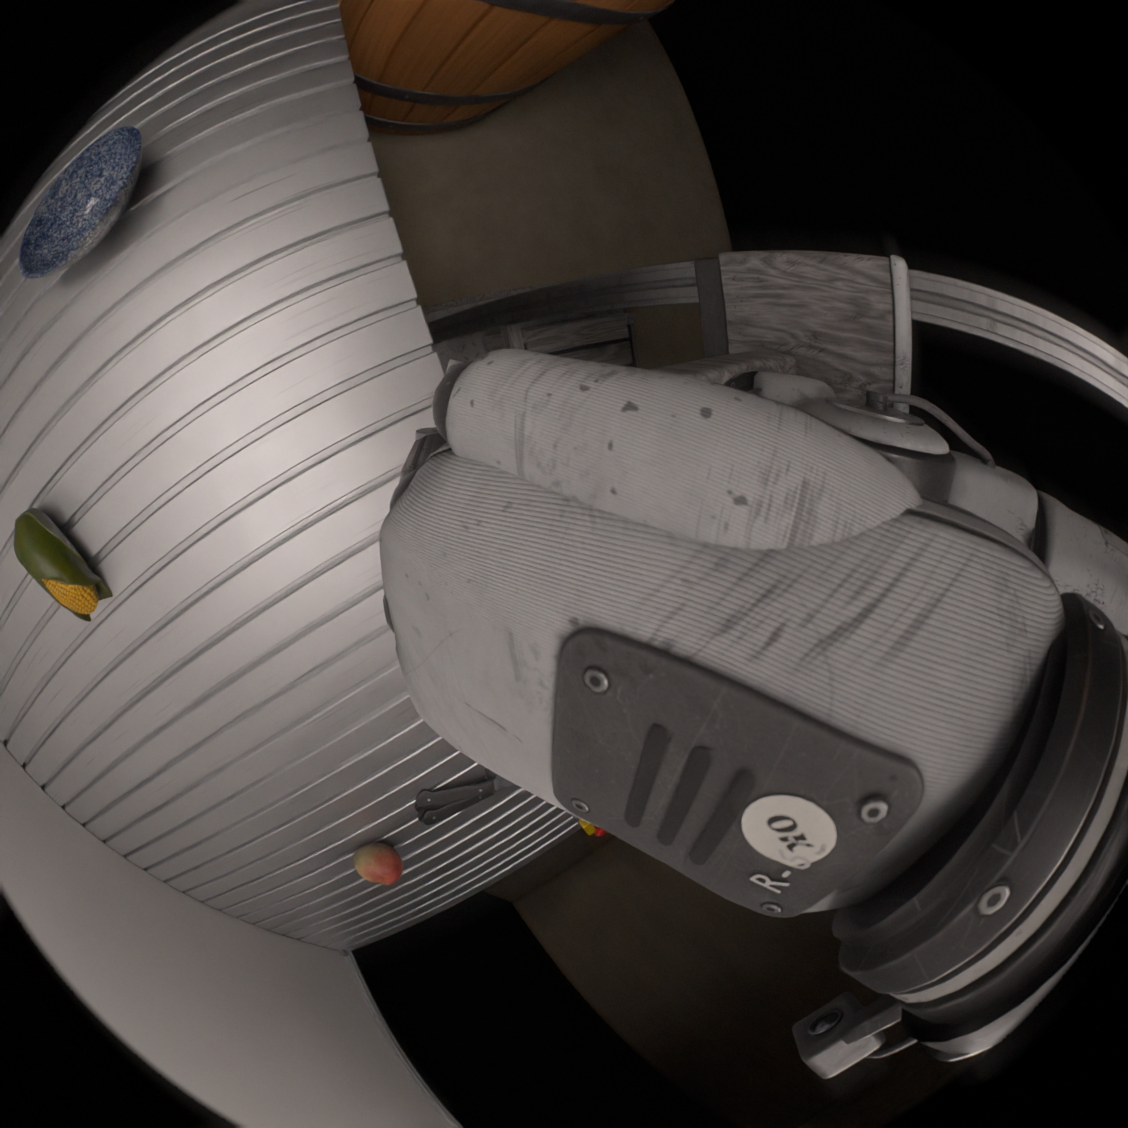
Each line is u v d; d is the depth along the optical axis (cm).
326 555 38.6
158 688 30.5
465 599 5.3
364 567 41.4
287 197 21.3
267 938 48.3
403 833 60.4
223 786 38.6
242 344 26.0
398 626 7.0
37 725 17.0
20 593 15.5
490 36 25.6
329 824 51.3
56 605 20.1
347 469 36.7
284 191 20.7
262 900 47.8
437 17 17.5
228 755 38.1
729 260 28.7
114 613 25.3
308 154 19.7
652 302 41.1
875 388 25.7
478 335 89.6
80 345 14.2
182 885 36.1
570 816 88.1
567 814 86.8
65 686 21.1
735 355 30.5
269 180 19.1
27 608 16.1
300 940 57.5
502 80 43.0
